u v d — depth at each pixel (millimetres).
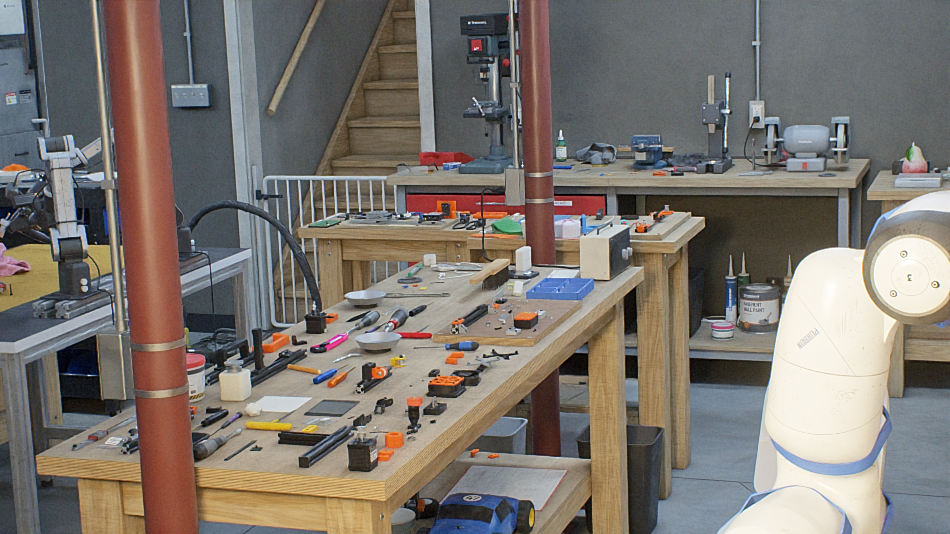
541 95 4589
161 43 2502
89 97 7886
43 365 5461
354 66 8903
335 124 8671
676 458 5426
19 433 3930
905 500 5031
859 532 1535
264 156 7854
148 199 2510
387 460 2749
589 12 6953
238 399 3187
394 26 9348
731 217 6913
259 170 7763
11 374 3906
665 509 5028
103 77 2532
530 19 4547
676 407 5391
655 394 5060
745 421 5979
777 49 6712
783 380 1489
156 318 2545
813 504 1513
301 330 3833
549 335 3673
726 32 6770
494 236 5102
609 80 6981
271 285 7772
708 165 6430
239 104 7599
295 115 8183
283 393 3240
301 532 4947
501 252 5145
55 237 4189
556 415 4780
